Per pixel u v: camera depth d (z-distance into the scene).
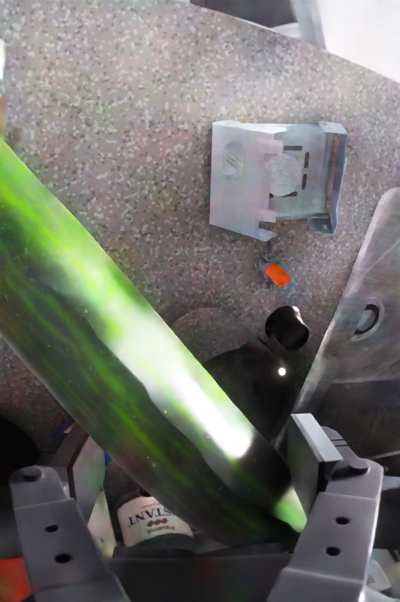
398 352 0.799
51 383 0.109
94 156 0.290
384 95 0.333
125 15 0.247
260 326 0.416
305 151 0.327
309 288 0.412
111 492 0.475
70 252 0.103
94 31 0.247
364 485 0.090
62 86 0.259
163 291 0.363
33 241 0.097
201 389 0.118
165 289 0.362
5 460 0.351
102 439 0.114
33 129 0.267
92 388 0.104
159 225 0.332
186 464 0.110
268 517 0.121
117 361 0.104
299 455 0.125
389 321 0.742
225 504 0.115
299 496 0.124
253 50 0.284
